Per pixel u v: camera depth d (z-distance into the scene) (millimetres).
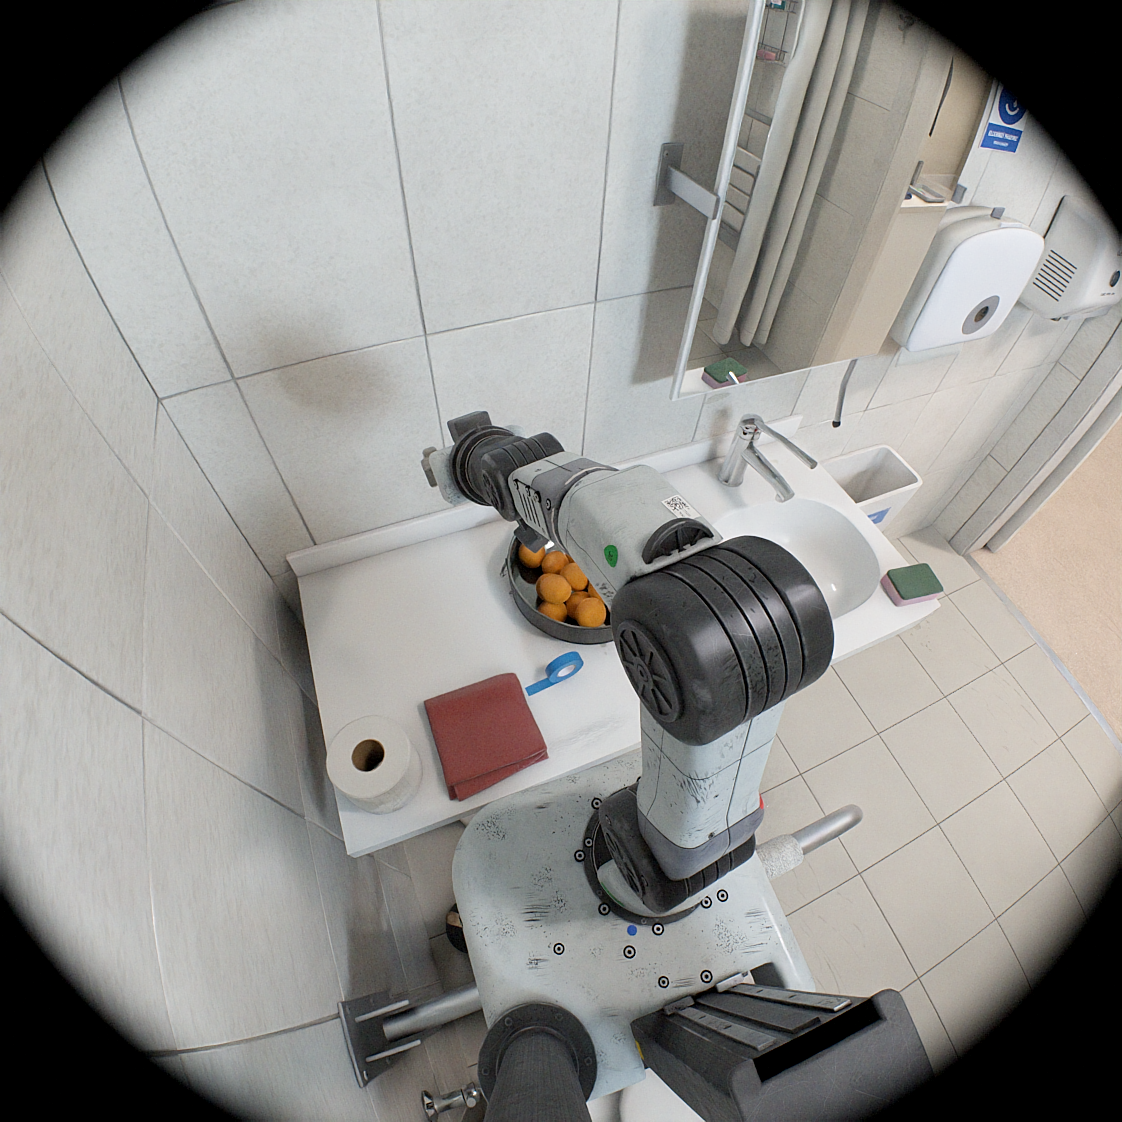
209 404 699
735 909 445
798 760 1606
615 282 794
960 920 1333
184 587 595
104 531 450
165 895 368
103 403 505
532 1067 259
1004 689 1741
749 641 202
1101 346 1370
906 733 1655
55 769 300
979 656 1815
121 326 579
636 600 217
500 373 842
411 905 1261
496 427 475
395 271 665
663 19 540
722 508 1121
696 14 544
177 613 557
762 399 1132
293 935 563
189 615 586
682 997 407
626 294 816
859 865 1431
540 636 940
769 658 204
